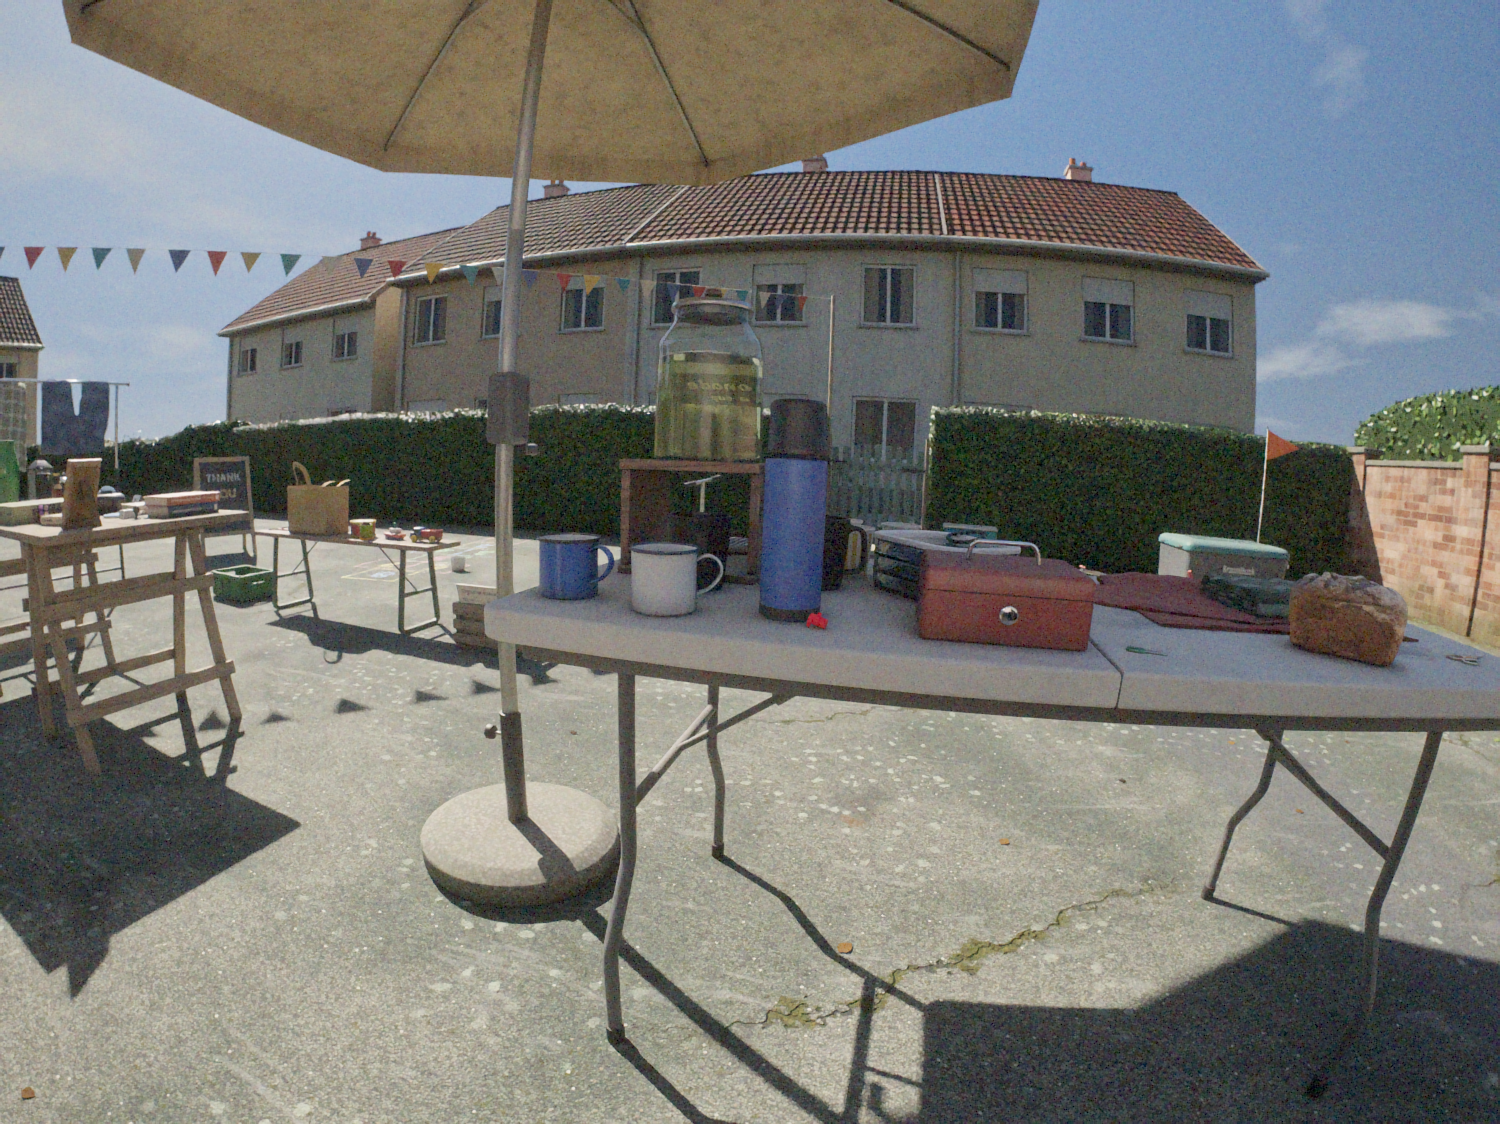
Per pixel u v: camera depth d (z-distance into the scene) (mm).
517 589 4416
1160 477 5901
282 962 933
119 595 1556
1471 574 3397
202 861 1157
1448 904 908
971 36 1397
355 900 1163
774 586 788
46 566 1330
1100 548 6187
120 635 2622
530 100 1184
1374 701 521
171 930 918
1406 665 577
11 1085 445
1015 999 982
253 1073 677
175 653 1986
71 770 1353
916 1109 764
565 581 850
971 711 690
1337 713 537
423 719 2154
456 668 2722
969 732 2256
